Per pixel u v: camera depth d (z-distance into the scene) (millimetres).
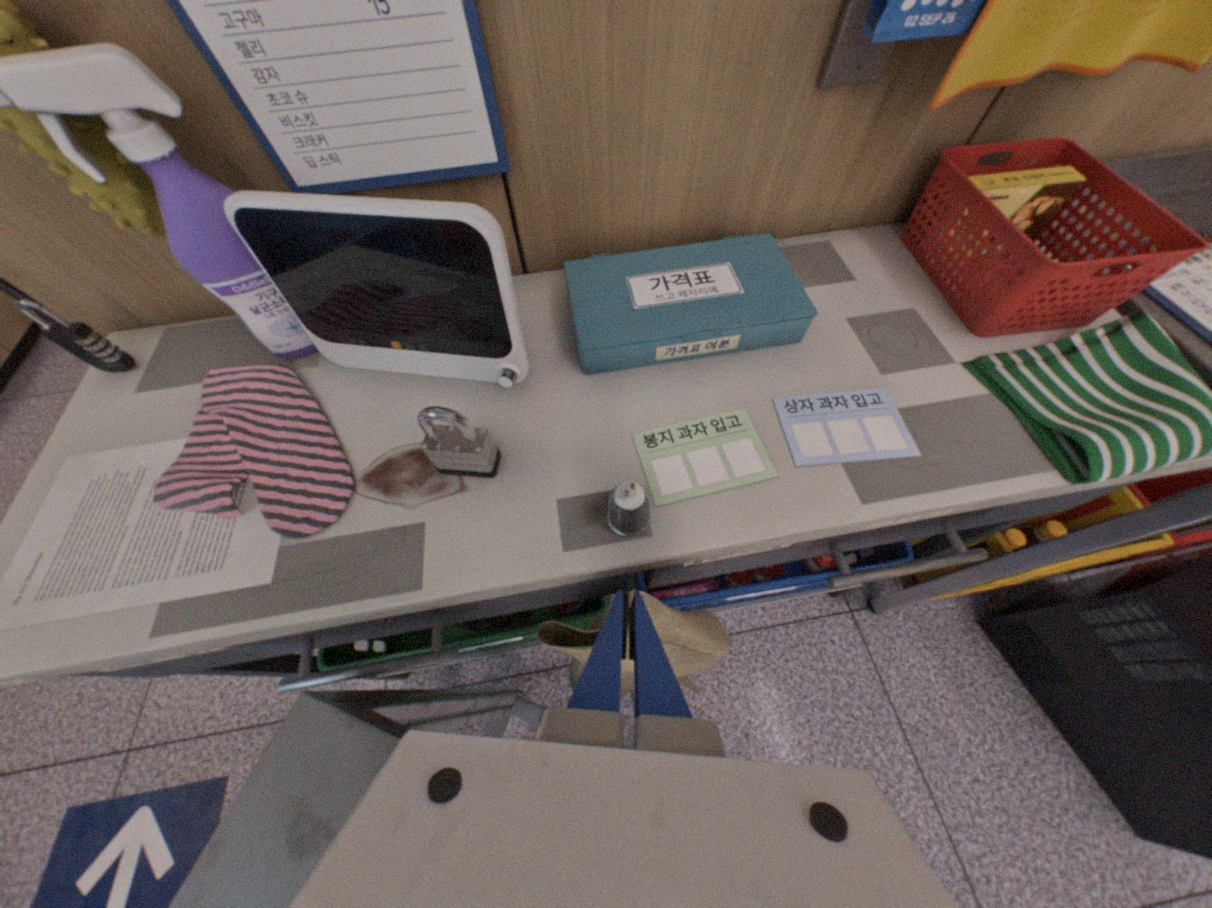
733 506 384
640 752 90
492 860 68
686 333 432
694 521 378
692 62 392
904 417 425
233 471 409
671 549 367
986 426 417
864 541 480
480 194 460
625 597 182
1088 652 865
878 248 554
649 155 455
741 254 489
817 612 1130
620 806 78
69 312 496
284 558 374
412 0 314
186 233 360
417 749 88
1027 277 407
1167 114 515
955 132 490
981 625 1086
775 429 423
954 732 991
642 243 545
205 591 361
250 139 386
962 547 446
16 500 411
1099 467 370
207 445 427
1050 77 456
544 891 64
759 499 387
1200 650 699
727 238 507
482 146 403
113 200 352
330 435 429
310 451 420
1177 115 519
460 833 72
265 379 449
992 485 386
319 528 382
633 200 495
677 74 398
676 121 432
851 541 468
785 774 86
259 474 407
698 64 394
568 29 358
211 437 431
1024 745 975
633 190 485
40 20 307
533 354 483
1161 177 578
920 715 1009
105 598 361
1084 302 437
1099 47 366
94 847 938
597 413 440
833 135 470
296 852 299
